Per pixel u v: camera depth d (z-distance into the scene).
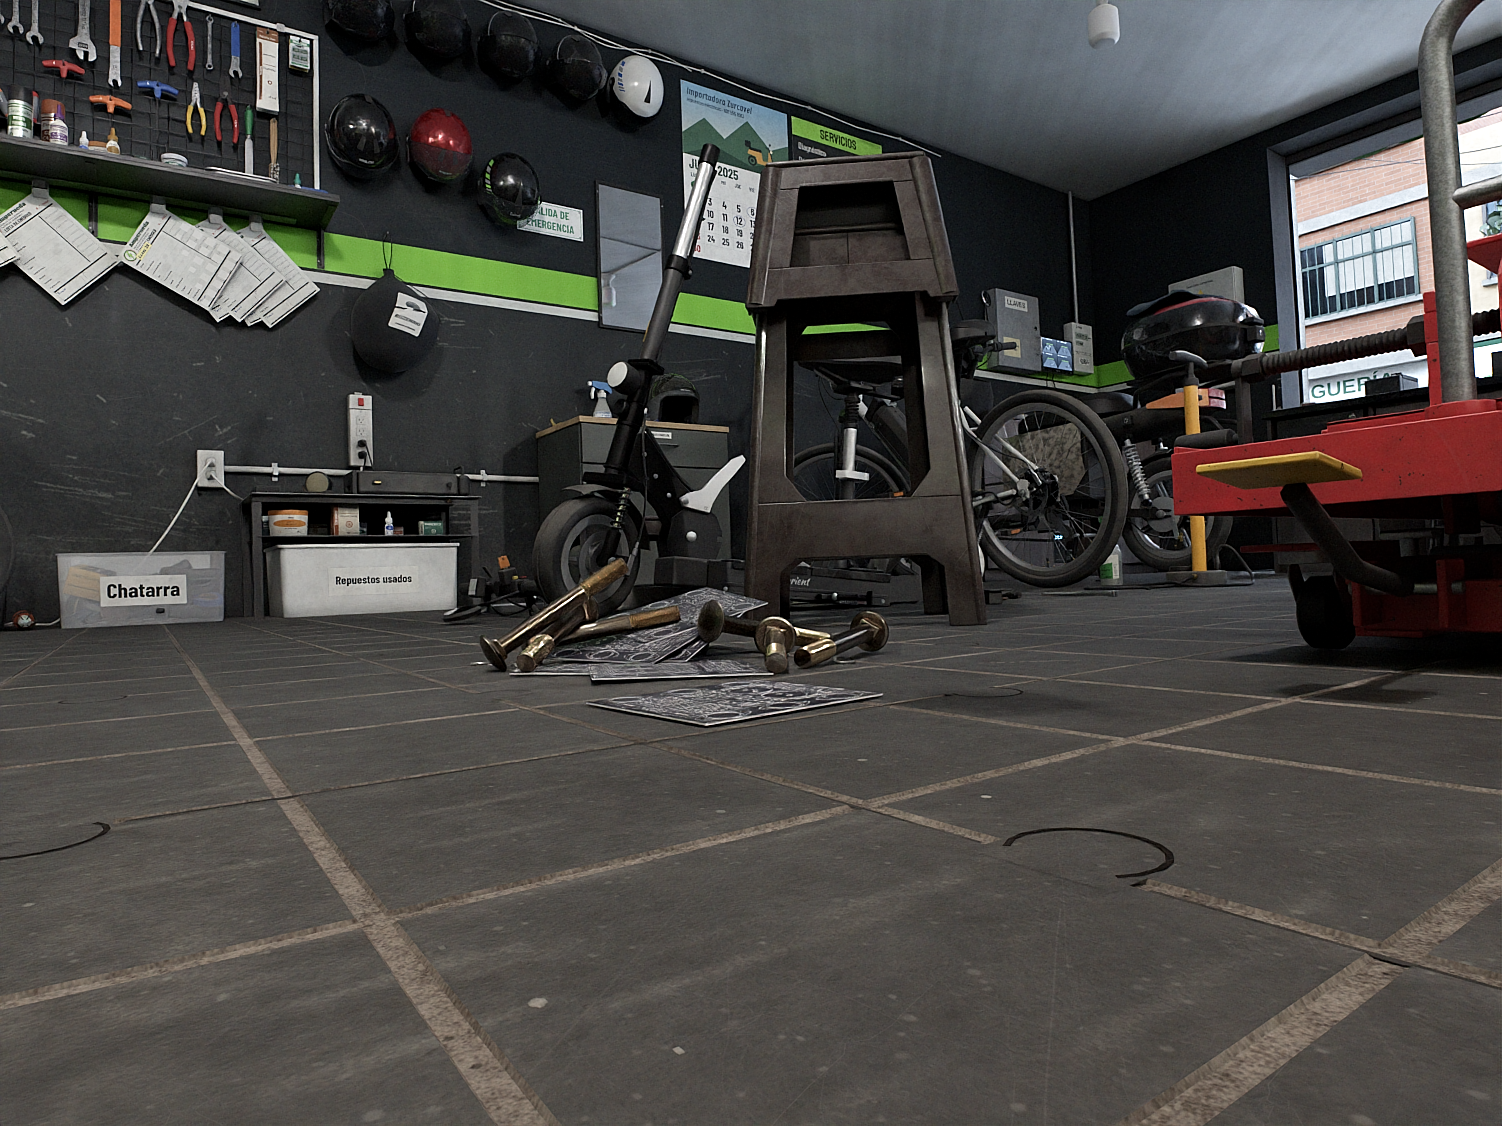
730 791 0.346
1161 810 0.297
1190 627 1.075
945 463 1.271
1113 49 3.971
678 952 0.199
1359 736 0.401
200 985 0.188
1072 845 0.264
